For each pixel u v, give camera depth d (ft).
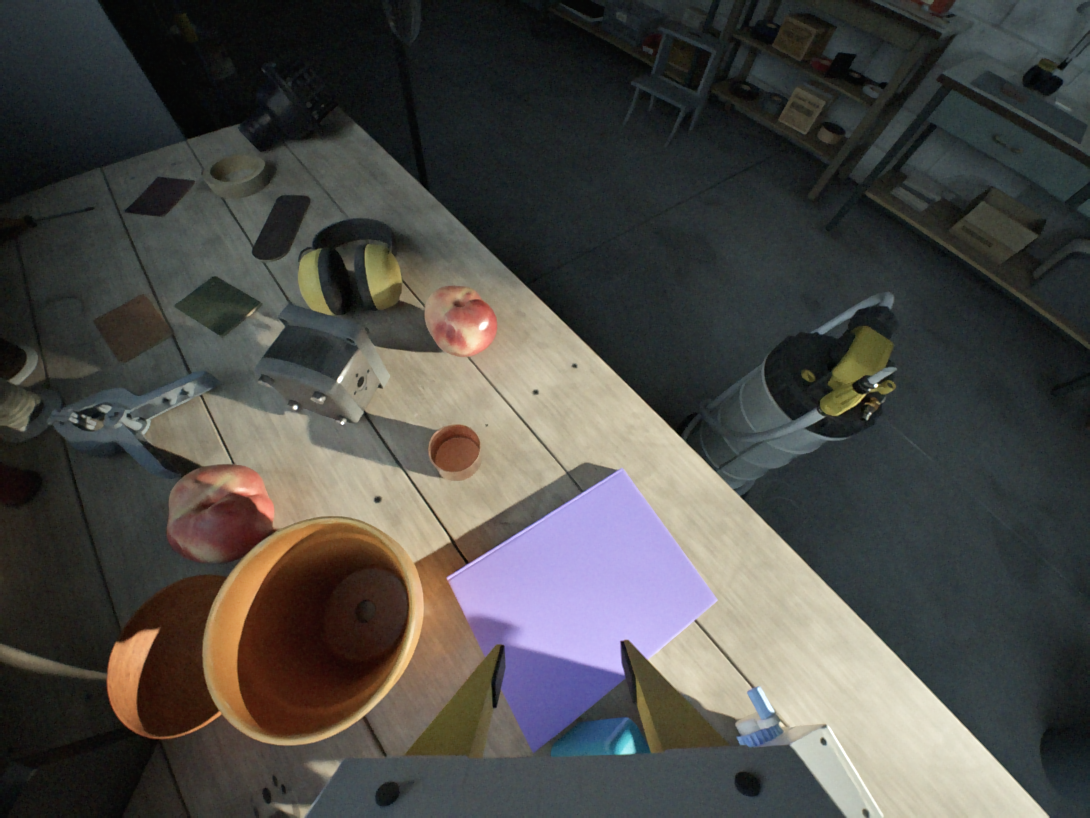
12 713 0.989
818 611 1.327
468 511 1.387
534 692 1.121
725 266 6.333
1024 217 6.084
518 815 0.292
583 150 7.591
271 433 1.455
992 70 5.217
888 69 6.721
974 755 1.148
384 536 0.930
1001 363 5.933
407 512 1.366
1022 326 6.435
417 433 1.509
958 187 6.863
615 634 1.212
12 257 1.744
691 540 1.408
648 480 1.503
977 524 4.559
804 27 6.452
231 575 0.856
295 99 2.054
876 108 6.049
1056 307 5.769
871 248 7.003
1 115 1.993
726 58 8.675
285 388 1.304
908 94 6.538
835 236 7.057
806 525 4.370
